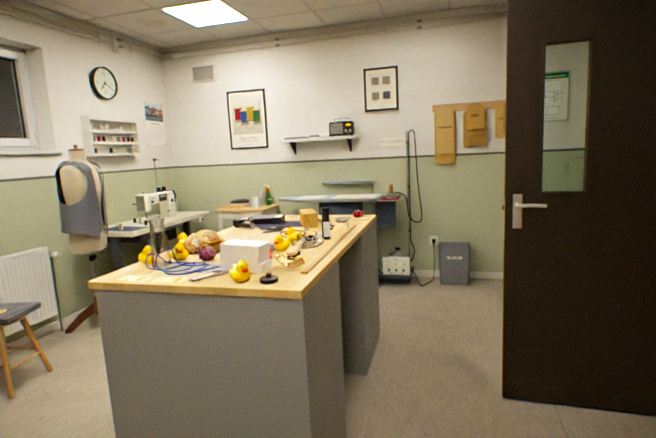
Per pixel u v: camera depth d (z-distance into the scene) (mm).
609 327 2030
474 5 3866
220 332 1515
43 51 3396
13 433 2153
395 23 4066
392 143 4288
